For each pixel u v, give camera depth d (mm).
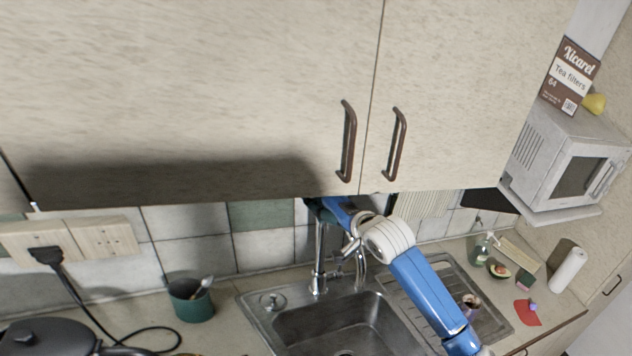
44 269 727
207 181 513
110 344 807
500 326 1434
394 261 656
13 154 376
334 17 463
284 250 1070
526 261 1758
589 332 2602
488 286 1533
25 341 565
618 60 1309
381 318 1291
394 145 668
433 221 1423
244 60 438
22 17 318
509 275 1576
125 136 421
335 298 1146
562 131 1056
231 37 415
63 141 392
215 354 896
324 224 940
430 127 690
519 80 744
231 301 987
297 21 442
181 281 877
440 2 532
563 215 1348
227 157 506
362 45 508
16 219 644
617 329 2447
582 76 1083
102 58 365
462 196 1421
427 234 1462
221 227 895
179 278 869
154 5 361
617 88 1345
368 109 584
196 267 932
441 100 660
